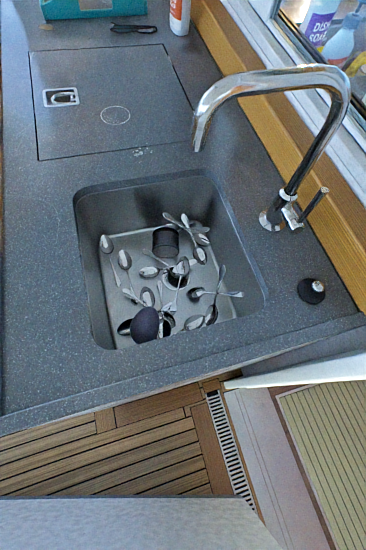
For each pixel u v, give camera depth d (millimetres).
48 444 1076
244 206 501
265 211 491
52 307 392
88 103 601
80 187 494
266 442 1128
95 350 370
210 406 1177
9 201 469
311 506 1048
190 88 653
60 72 643
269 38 582
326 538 1013
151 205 594
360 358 378
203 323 555
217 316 549
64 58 669
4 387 342
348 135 457
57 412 327
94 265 545
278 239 474
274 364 891
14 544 635
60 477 1033
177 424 1138
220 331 394
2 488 1009
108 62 676
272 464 1096
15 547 623
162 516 785
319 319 413
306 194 480
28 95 598
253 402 1192
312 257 462
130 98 620
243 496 1048
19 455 1055
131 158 536
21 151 523
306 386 1241
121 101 612
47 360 360
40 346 367
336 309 422
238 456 1103
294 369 565
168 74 672
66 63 661
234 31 646
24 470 1036
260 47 599
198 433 1128
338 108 288
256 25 603
